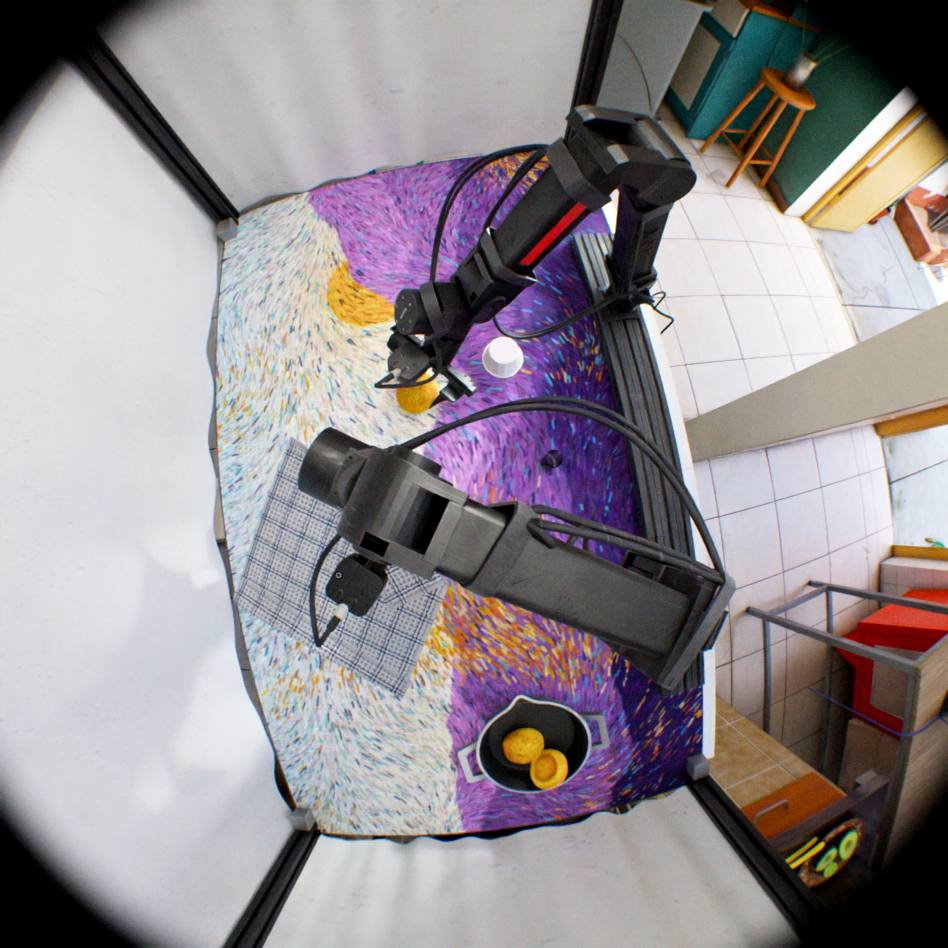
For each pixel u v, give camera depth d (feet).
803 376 2.269
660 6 2.447
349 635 2.123
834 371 1.952
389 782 2.026
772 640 4.305
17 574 0.827
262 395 2.288
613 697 2.045
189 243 2.046
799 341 4.706
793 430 2.491
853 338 4.689
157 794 1.090
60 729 0.797
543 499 2.174
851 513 4.420
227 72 1.301
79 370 1.222
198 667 1.741
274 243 2.405
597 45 1.397
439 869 1.697
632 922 1.056
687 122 4.836
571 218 1.130
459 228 2.360
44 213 0.898
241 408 2.285
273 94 1.557
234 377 2.309
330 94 1.676
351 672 2.108
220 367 2.321
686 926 0.943
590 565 0.808
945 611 2.058
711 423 3.689
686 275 4.847
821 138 3.391
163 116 1.389
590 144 0.871
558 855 1.674
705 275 4.841
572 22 1.363
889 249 4.857
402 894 1.477
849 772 3.113
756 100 3.929
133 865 0.768
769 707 3.801
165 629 1.549
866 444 4.509
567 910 1.232
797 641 4.278
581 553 0.814
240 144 1.876
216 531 2.618
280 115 1.726
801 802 1.886
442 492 0.767
